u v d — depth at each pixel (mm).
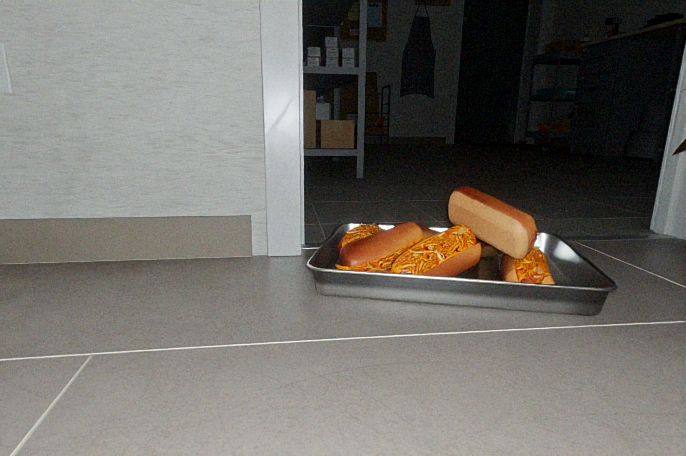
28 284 756
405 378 494
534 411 442
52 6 775
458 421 425
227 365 515
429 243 714
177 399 453
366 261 725
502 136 5734
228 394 462
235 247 908
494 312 667
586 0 4634
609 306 696
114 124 832
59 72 800
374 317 644
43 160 830
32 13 774
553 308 661
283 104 852
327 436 403
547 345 572
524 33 5464
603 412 443
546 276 671
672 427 425
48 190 844
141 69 817
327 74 2024
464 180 2129
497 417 432
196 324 616
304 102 2067
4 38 777
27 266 845
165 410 436
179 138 853
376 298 706
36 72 795
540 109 5422
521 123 5593
